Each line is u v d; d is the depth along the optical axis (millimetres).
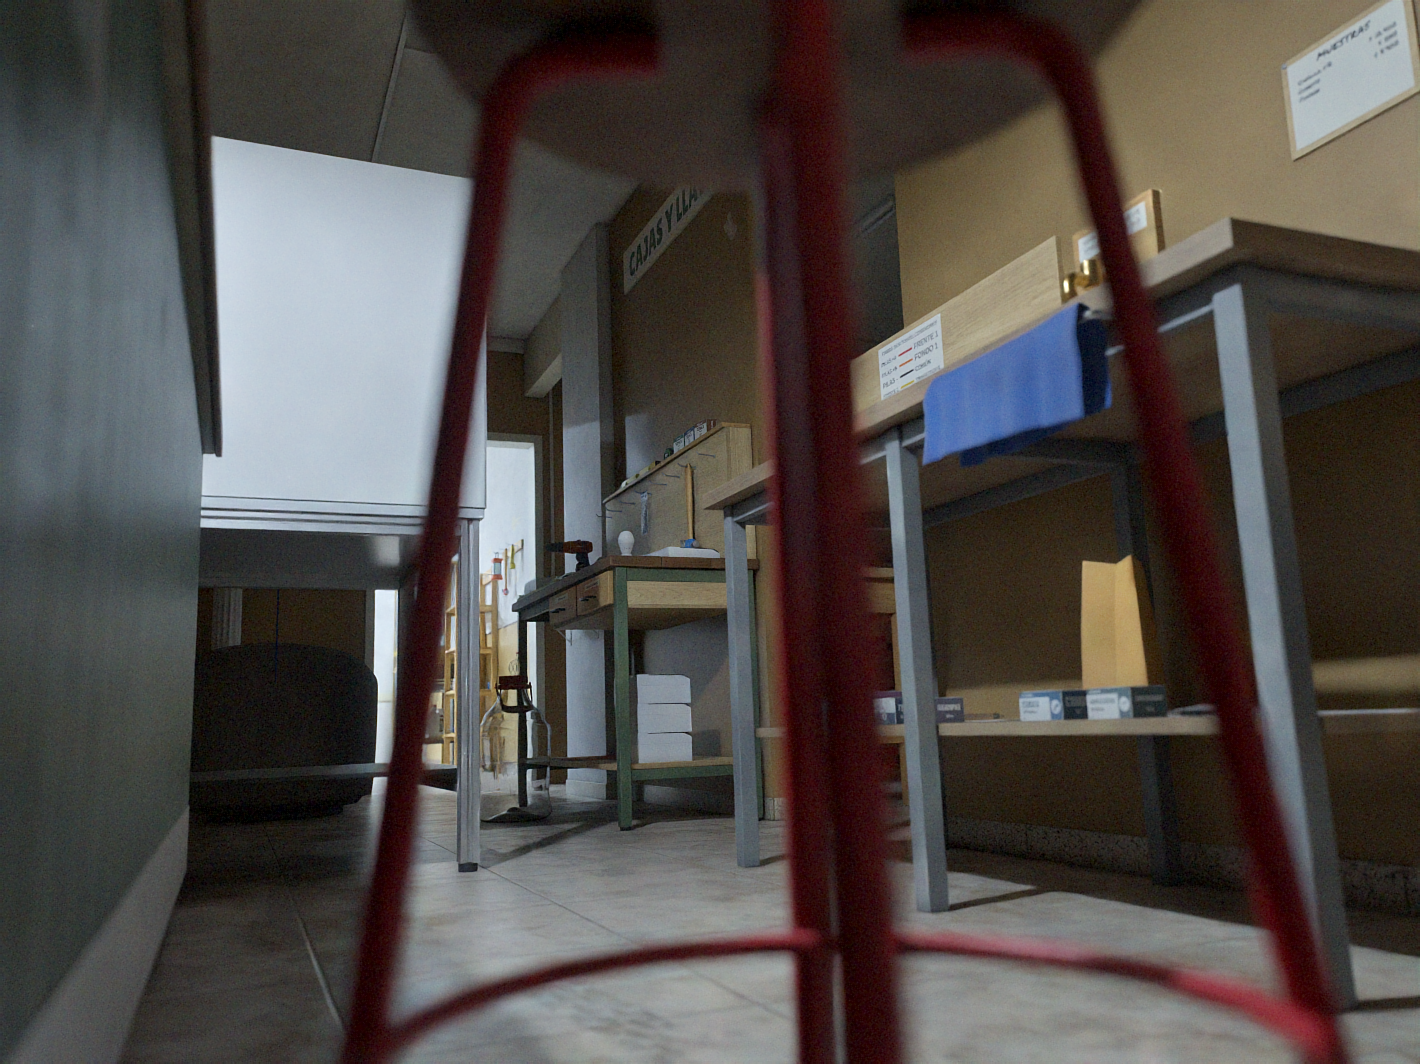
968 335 2378
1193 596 414
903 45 460
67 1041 558
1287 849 397
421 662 420
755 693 3695
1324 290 1344
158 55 902
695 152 568
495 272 452
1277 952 396
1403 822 1685
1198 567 415
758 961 1487
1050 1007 1208
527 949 1628
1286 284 1321
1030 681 2469
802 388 287
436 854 2978
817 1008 558
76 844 568
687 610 3738
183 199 1200
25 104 385
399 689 420
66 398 482
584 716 5362
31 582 415
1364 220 1775
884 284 6356
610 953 526
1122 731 1488
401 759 414
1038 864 2352
